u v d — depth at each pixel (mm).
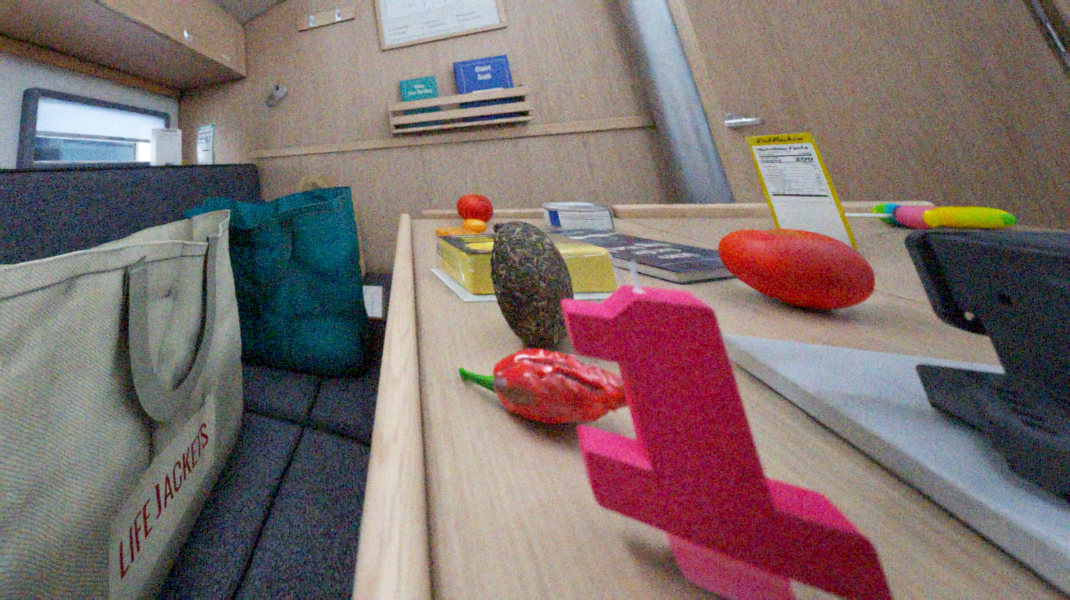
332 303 611
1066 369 112
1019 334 121
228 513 362
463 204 605
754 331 216
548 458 137
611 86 985
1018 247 120
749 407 156
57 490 231
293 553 321
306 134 1346
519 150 1051
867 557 80
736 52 1209
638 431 107
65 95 1056
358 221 1180
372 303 873
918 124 870
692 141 821
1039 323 116
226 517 358
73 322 255
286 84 1419
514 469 133
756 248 246
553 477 129
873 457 125
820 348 172
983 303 128
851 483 119
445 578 100
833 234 338
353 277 636
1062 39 711
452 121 1141
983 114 788
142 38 1011
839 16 981
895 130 904
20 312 221
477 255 302
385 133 1223
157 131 1074
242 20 1533
